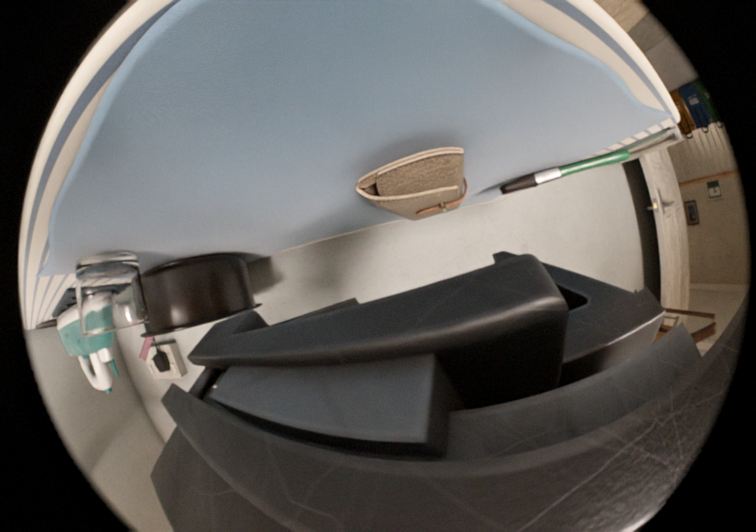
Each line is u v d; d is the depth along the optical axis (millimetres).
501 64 55
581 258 498
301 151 98
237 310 230
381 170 122
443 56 53
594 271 506
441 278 450
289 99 60
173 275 170
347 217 268
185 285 178
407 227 444
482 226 461
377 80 62
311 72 51
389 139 110
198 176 79
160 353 334
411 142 118
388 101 77
